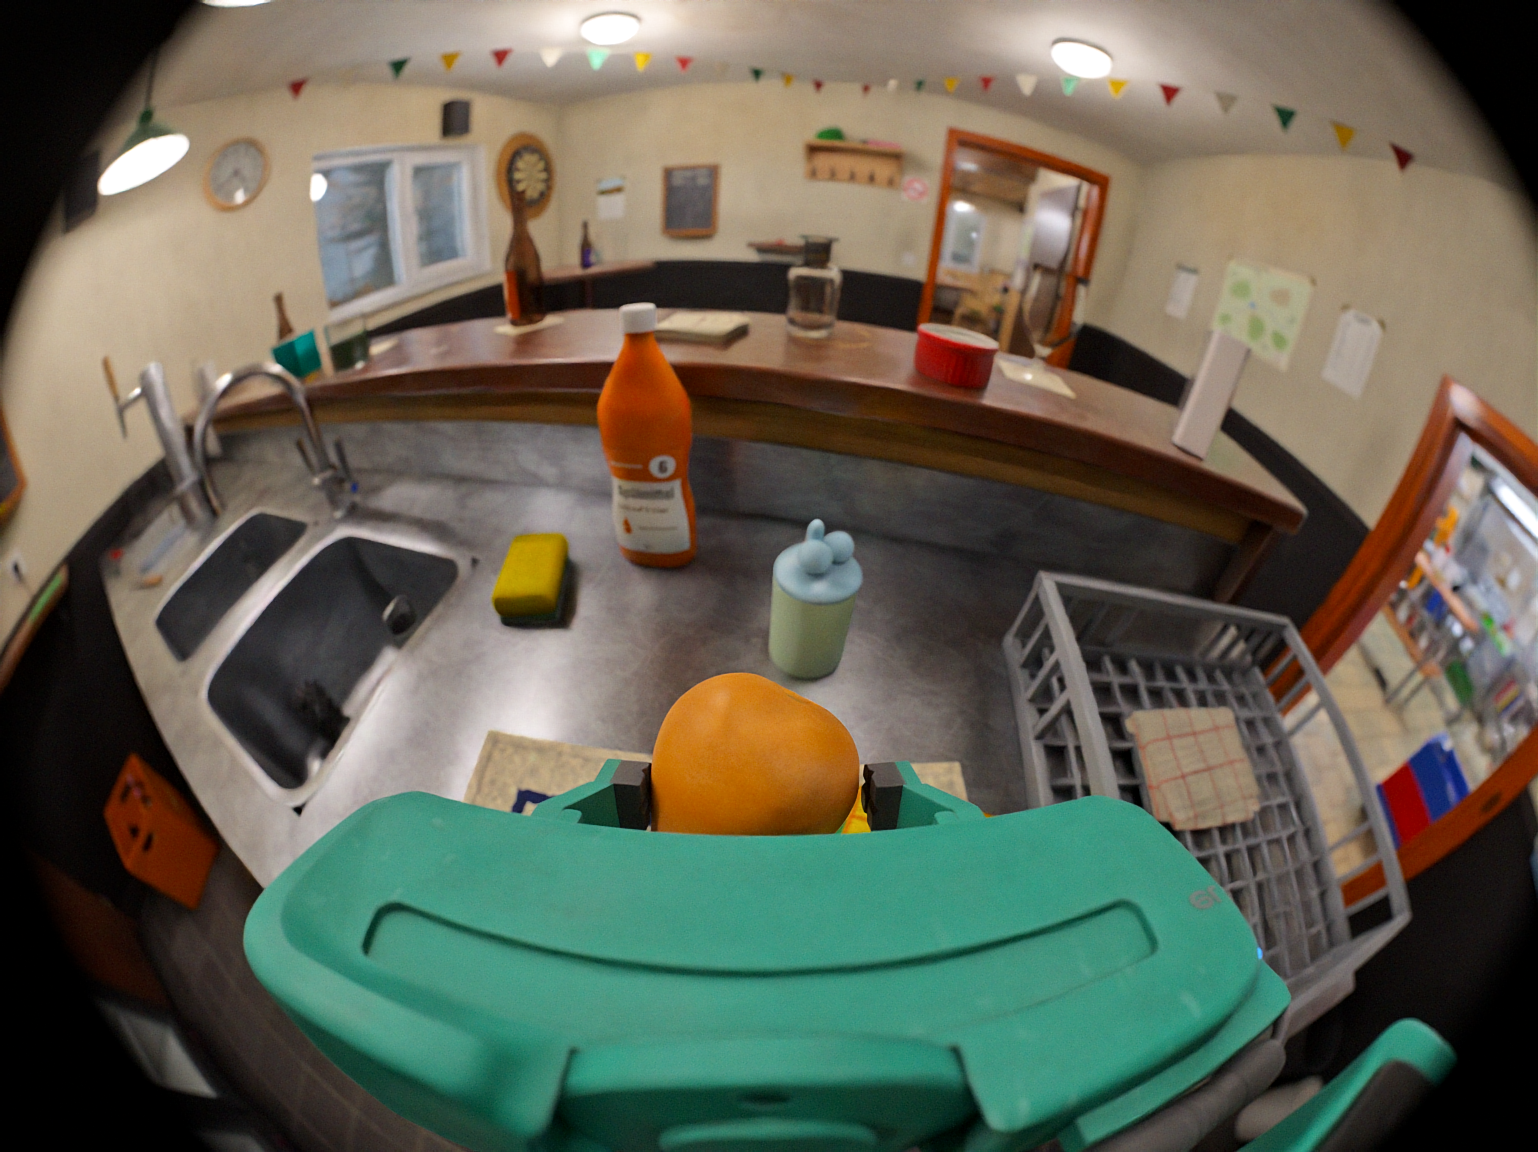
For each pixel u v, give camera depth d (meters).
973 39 0.979
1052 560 0.549
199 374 0.519
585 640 0.407
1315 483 0.940
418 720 0.312
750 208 2.433
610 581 0.470
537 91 1.525
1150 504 0.475
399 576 0.526
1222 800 0.275
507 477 0.597
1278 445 1.126
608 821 0.118
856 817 0.294
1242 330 1.256
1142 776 0.311
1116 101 1.070
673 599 0.458
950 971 0.056
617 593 0.457
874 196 2.285
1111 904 0.061
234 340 0.720
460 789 0.277
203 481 0.251
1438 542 1.567
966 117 1.822
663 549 0.470
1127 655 0.416
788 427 0.502
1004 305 7.876
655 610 0.445
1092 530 0.510
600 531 0.533
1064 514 0.505
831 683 0.397
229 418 0.595
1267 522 0.400
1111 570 0.541
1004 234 6.947
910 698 0.389
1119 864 0.071
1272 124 0.523
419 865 0.062
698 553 0.515
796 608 0.347
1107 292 2.336
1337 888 0.165
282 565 0.421
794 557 0.359
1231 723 0.336
